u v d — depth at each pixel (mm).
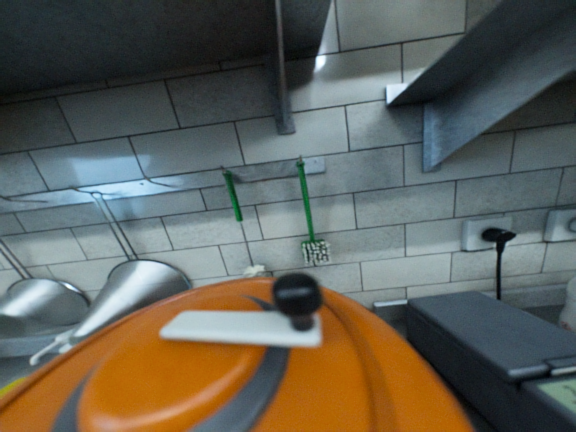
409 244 370
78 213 356
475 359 214
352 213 353
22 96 301
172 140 318
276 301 90
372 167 329
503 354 199
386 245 371
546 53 172
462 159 324
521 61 189
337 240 368
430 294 403
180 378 91
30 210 355
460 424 88
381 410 84
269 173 328
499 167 328
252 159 326
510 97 203
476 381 217
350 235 365
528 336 217
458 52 193
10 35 210
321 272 389
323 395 93
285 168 325
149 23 216
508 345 209
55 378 125
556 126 309
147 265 363
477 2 264
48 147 324
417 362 120
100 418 78
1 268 392
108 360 109
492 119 223
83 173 335
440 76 233
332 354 116
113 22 210
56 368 136
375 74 290
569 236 350
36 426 93
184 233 366
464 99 249
